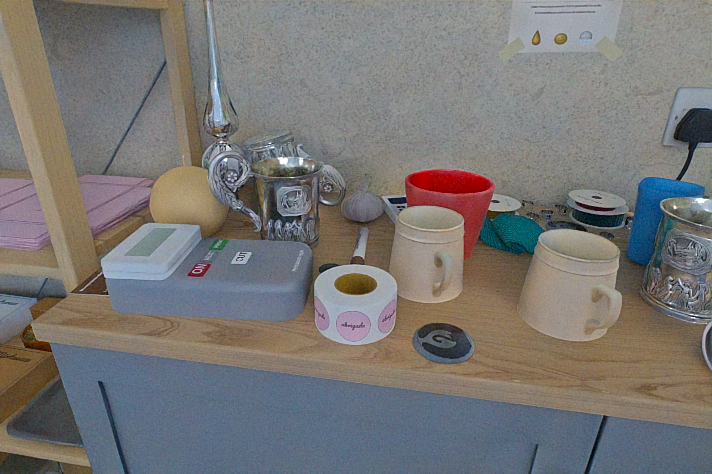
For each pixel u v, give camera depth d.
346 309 0.404
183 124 0.762
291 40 0.731
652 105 0.682
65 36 0.793
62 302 0.479
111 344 0.438
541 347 0.420
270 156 0.673
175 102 0.749
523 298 0.460
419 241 0.464
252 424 0.465
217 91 0.653
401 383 0.397
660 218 0.531
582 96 0.693
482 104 0.722
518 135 0.732
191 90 0.769
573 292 0.413
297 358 0.405
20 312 0.978
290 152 0.690
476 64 0.699
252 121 0.799
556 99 0.701
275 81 0.763
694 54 0.646
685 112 0.670
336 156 0.799
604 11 0.642
